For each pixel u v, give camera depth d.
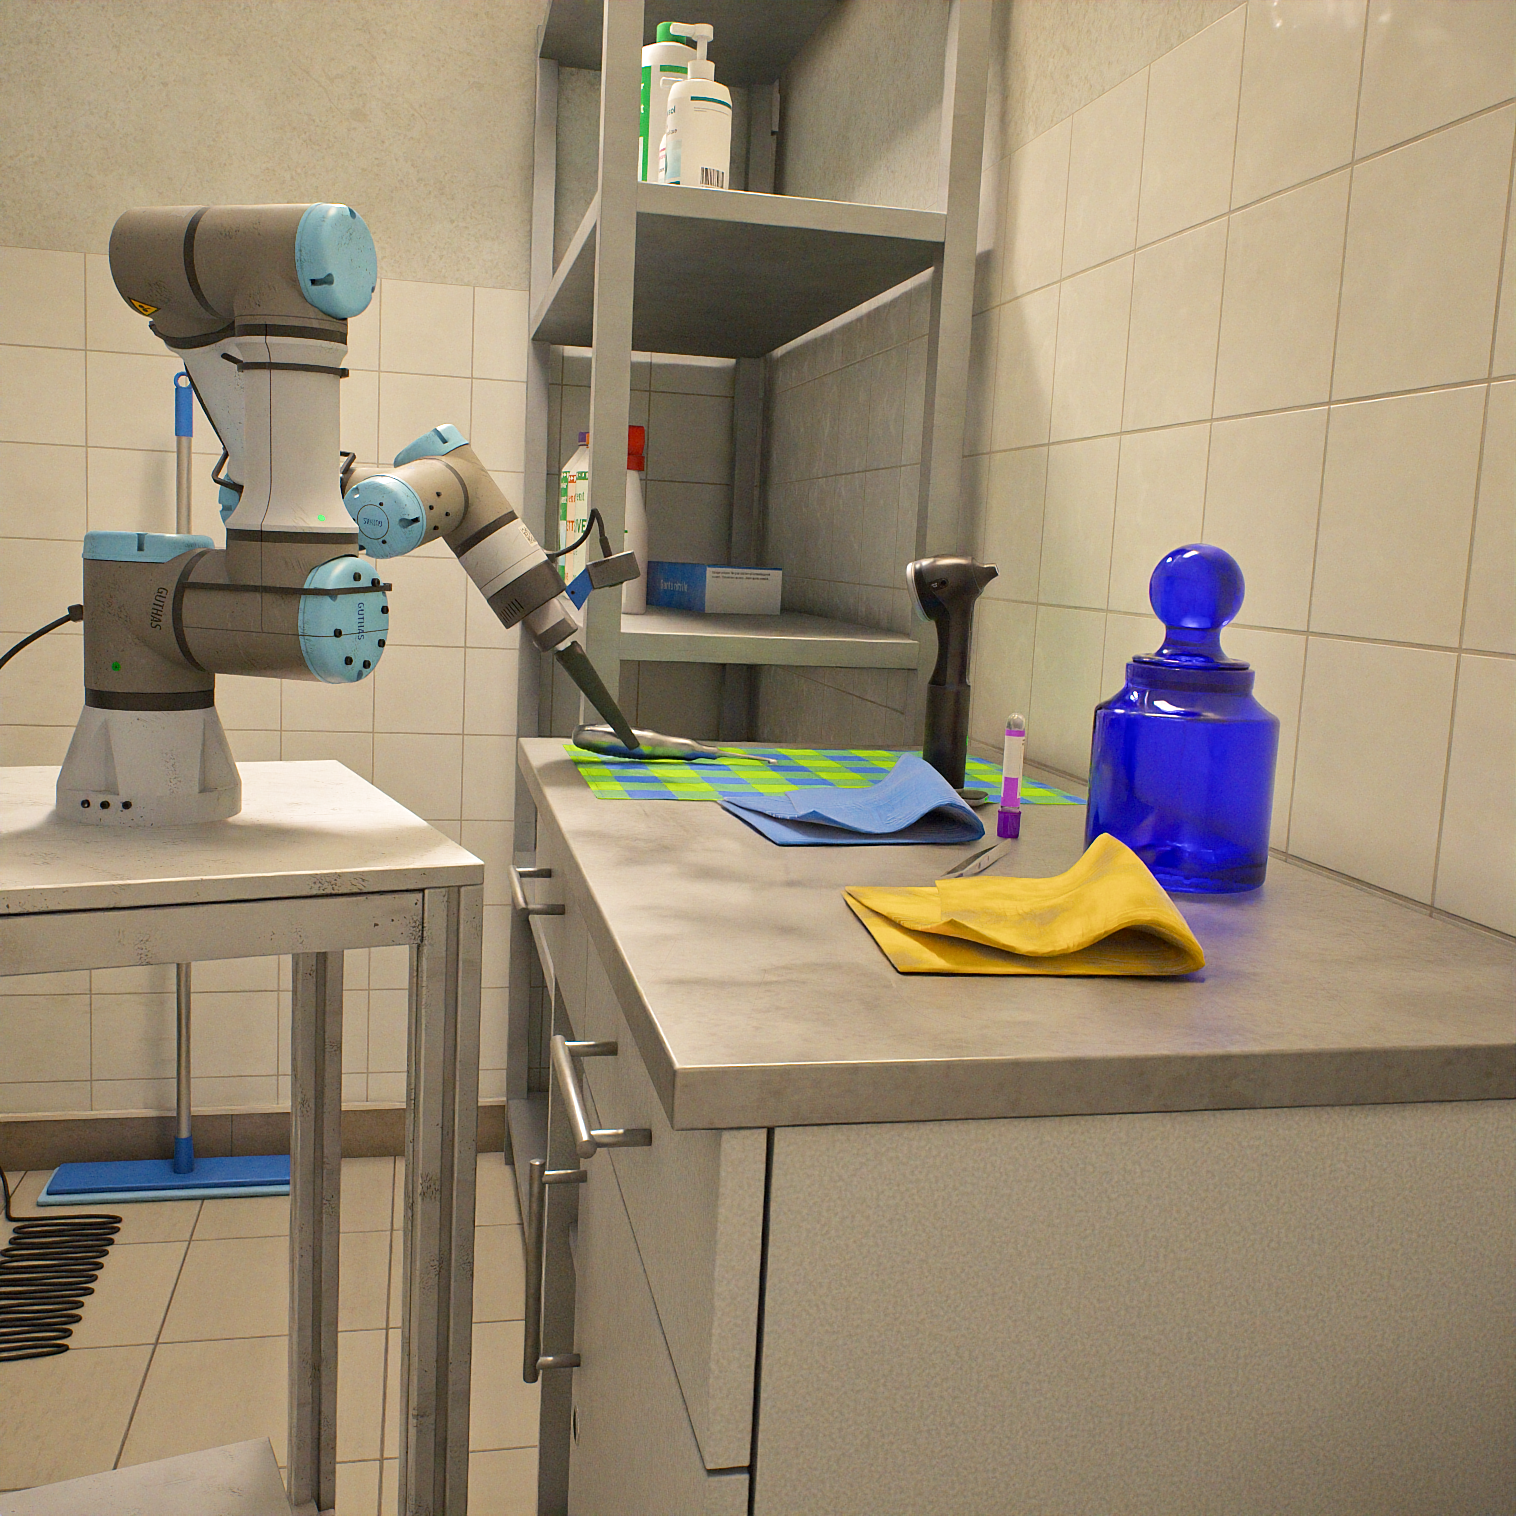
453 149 2.431
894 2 1.904
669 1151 0.663
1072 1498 0.605
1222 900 0.860
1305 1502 0.631
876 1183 0.568
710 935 0.725
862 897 0.784
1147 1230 0.596
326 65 2.373
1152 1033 0.606
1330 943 0.770
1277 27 1.039
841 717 2.076
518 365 2.498
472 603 2.535
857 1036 0.584
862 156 2.031
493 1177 2.555
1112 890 0.718
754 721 2.613
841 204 1.499
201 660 1.050
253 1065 2.559
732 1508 0.575
